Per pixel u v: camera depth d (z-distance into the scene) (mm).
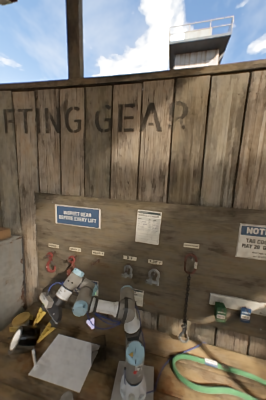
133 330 816
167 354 932
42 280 1216
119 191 1027
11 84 1098
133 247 1018
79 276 787
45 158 1114
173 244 960
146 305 1051
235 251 889
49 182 1131
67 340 983
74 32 985
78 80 994
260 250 860
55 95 1039
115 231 1031
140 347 753
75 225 1089
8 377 803
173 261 973
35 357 879
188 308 991
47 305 670
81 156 1054
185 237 939
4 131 1159
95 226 1057
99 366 860
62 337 1000
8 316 1171
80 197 1055
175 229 946
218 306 889
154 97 911
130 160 987
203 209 898
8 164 1189
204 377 838
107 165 1023
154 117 923
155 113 919
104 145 1010
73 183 1092
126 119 961
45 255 1076
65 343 966
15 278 1194
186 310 944
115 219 1020
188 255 897
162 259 987
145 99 923
